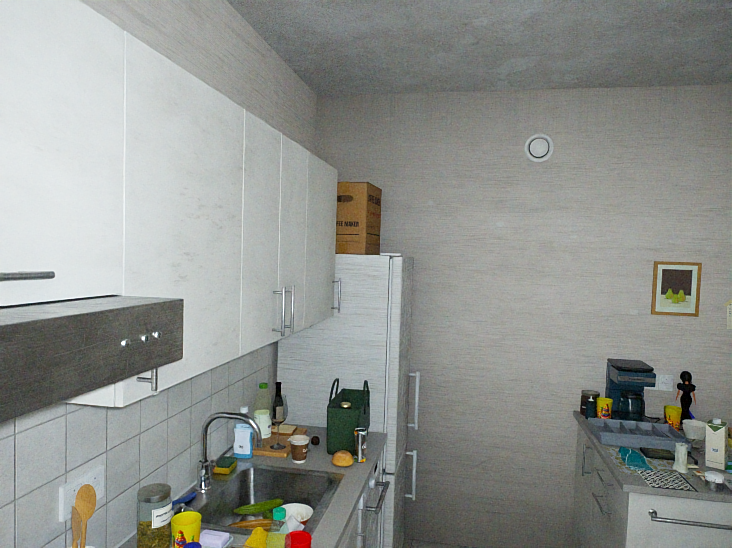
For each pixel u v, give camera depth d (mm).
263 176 1654
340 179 3269
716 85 2850
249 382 2410
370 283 2582
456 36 2332
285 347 2680
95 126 914
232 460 2087
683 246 2915
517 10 2070
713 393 2917
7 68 738
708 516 2023
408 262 2808
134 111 1016
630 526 2079
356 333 2606
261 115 2444
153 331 886
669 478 2122
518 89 3035
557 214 3034
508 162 3073
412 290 3065
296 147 1949
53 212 830
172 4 1702
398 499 2794
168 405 1757
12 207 755
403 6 2067
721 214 2872
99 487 1420
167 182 1136
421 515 3261
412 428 3249
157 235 1107
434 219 3169
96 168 920
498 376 3136
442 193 3153
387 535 2619
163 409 1729
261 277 1671
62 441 1298
